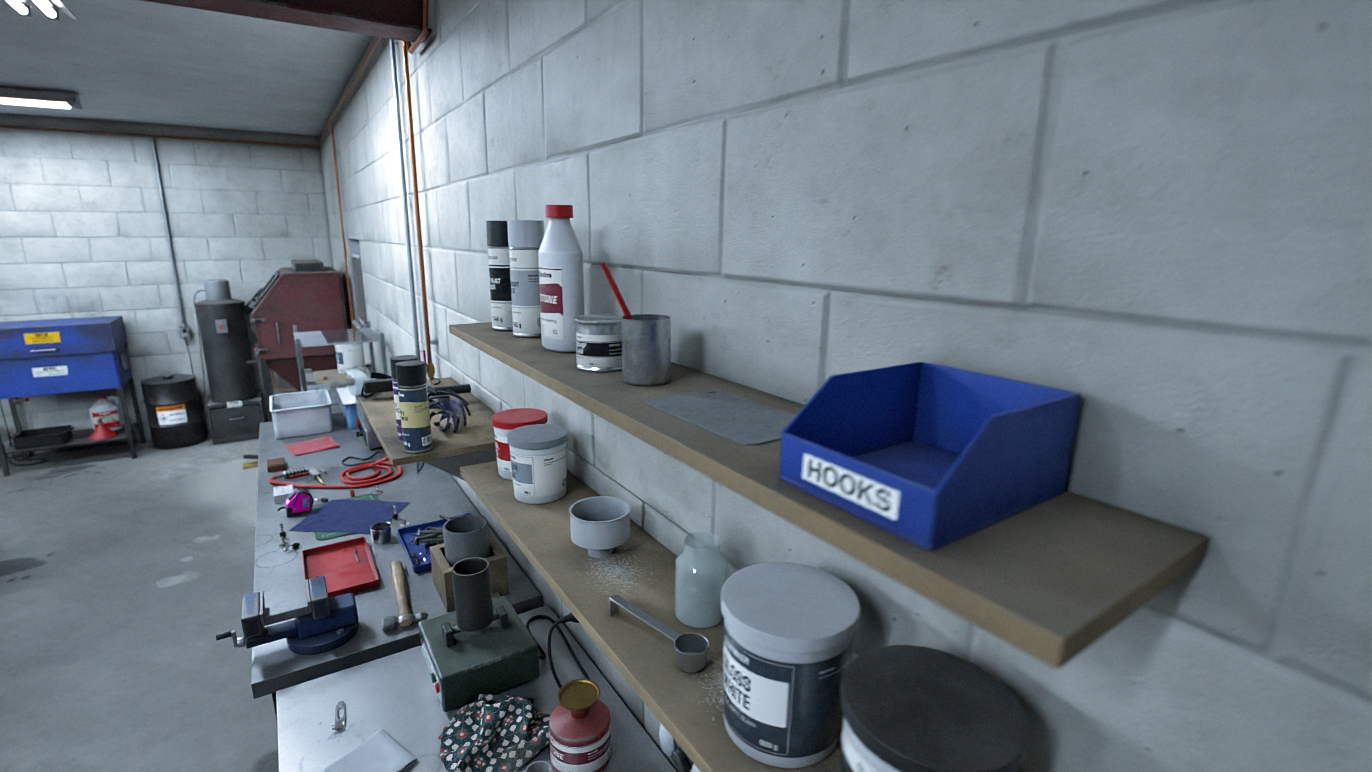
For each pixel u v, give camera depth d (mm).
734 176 773
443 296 2186
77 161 4816
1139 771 460
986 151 501
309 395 3108
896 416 558
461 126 1749
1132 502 444
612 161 1033
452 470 1610
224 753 2178
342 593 1600
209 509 4106
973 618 338
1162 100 399
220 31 2696
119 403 5273
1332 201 339
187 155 5188
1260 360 374
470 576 1254
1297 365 360
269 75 3470
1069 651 305
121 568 3361
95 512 4022
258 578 1676
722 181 799
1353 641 352
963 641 577
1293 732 380
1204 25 376
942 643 596
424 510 2112
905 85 557
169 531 3792
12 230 4689
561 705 1127
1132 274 427
